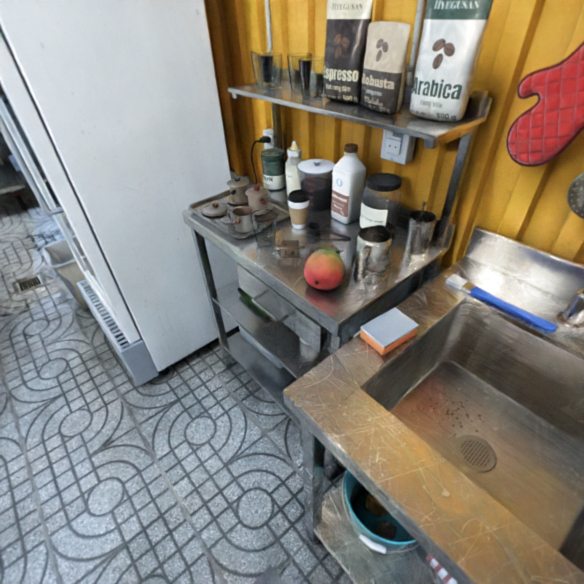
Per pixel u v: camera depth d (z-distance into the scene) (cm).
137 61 103.3
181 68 111.8
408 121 76.4
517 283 86.5
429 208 102.9
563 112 64.0
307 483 89.9
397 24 71.0
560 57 67.8
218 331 159.4
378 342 69.7
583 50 58.7
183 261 146.5
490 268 91.4
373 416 60.8
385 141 98.5
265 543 119.5
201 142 127.5
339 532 106.5
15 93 89.8
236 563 115.6
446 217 92.5
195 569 114.8
